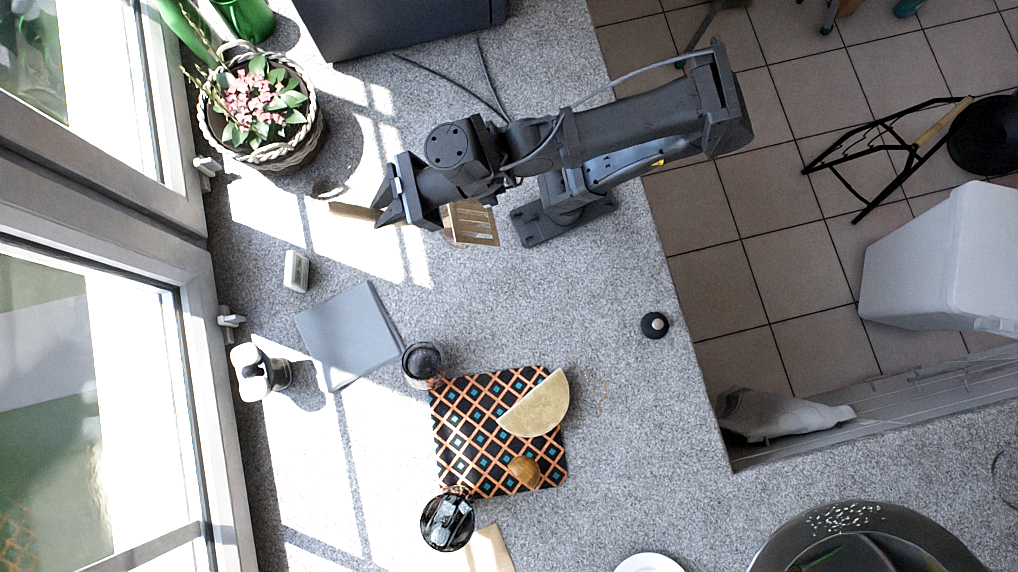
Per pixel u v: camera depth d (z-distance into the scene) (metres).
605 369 0.931
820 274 1.832
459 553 0.877
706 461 0.902
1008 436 0.905
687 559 0.874
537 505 0.891
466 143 0.633
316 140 0.963
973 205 1.400
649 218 0.979
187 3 0.916
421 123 1.017
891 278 1.655
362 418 0.919
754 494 0.891
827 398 1.536
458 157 0.634
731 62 1.979
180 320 0.849
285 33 1.054
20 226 0.568
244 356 0.824
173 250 0.828
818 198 1.881
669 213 1.876
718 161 1.909
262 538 0.886
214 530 0.795
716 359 1.783
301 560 0.879
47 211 0.595
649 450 0.906
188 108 0.992
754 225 1.865
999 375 1.261
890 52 1.981
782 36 1.996
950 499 0.887
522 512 0.889
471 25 1.016
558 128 0.658
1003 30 1.993
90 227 0.657
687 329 0.943
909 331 1.794
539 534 0.883
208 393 0.842
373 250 0.973
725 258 1.845
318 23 0.916
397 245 0.974
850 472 0.896
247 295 0.960
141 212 0.799
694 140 0.695
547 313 0.949
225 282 0.964
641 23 2.011
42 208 0.589
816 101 1.948
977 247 1.379
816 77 1.965
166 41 0.970
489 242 0.912
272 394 0.928
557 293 0.956
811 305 1.813
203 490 0.802
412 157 0.741
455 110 1.021
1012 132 1.730
